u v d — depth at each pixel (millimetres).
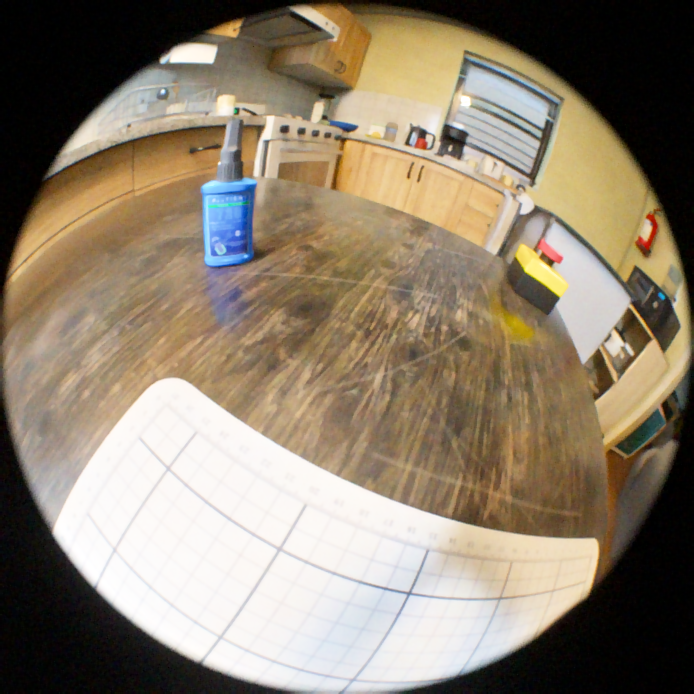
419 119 1242
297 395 107
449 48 580
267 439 87
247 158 659
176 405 85
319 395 109
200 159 489
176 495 62
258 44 456
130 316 112
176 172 444
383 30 585
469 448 104
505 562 60
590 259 402
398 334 148
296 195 332
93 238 175
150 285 134
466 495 87
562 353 193
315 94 1245
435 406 117
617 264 1065
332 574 57
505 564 59
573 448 111
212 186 115
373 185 1301
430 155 1018
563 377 164
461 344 156
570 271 465
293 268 176
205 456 76
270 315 137
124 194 336
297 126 694
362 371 123
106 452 59
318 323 140
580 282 460
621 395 748
